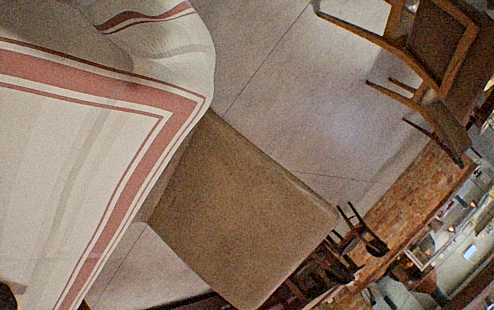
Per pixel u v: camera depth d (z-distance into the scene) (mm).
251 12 1345
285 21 1501
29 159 283
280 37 1558
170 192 976
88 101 286
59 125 284
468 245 8231
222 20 1288
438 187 5467
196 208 949
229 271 947
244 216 892
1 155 258
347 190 4110
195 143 895
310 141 2517
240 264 930
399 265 7939
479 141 7651
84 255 435
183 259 997
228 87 1585
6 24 197
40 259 382
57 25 254
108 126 323
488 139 7514
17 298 399
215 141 864
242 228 905
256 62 1582
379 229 5975
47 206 336
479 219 8133
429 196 5541
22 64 218
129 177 391
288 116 2088
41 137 278
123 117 327
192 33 396
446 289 8406
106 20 381
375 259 5951
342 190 3964
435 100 2234
